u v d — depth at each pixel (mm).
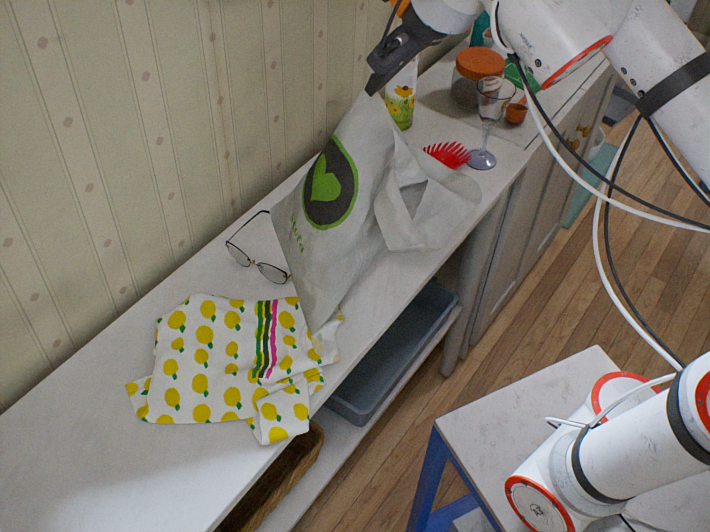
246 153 1213
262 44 1108
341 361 1060
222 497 909
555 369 1286
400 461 1811
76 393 1003
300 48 1201
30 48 766
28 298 940
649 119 730
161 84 962
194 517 890
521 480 938
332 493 1746
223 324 1084
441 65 1663
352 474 1782
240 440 965
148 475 925
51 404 990
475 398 1949
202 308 1092
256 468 938
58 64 807
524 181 1515
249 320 1092
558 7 627
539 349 2071
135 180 1009
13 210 850
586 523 922
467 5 694
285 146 1310
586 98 1660
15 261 891
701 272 2309
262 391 995
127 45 879
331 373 1045
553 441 946
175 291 1138
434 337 1677
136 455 943
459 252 1759
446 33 734
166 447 953
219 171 1171
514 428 1201
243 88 1120
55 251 942
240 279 1161
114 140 937
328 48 1275
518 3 636
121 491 909
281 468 1427
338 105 1405
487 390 1973
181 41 955
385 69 767
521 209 1628
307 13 1170
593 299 2218
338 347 1077
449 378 1989
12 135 799
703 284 2274
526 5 633
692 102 670
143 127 972
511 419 1212
